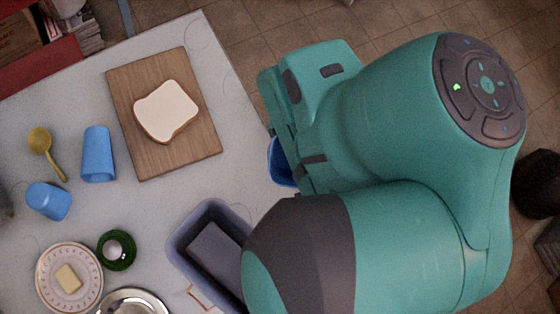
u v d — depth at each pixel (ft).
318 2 6.056
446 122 0.624
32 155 2.530
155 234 2.539
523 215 5.723
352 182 1.001
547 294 5.465
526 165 5.544
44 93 2.644
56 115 2.622
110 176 2.570
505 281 5.410
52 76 2.683
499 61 0.680
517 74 6.384
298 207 0.704
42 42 4.673
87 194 2.531
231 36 5.690
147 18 5.575
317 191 1.356
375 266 0.645
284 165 1.895
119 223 2.520
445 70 0.634
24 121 2.575
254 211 2.670
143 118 2.613
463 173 0.669
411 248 0.672
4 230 2.379
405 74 0.688
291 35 5.835
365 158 0.852
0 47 4.085
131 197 2.572
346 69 1.116
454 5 6.515
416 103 0.663
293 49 5.782
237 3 5.841
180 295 2.469
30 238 2.399
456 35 0.690
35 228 2.420
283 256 0.654
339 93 0.980
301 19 5.931
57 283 2.346
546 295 5.458
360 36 6.015
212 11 5.748
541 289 5.470
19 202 2.441
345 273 0.623
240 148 2.759
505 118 0.634
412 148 0.714
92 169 2.375
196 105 2.688
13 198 2.440
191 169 2.676
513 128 0.636
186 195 2.630
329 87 1.080
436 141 0.660
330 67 1.102
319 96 1.064
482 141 0.617
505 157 0.645
